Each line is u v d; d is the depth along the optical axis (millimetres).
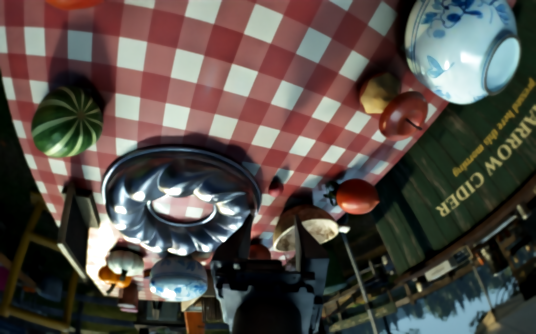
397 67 219
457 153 1224
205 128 252
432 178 1396
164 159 256
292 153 300
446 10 117
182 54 187
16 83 158
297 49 198
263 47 193
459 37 118
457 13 110
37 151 227
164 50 181
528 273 1553
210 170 269
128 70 187
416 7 143
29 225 1325
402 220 1586
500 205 888
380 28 185
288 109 248
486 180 1002
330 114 260
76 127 164
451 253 1195
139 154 255
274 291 160
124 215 296
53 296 2766
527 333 1107
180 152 263
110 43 164
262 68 209
